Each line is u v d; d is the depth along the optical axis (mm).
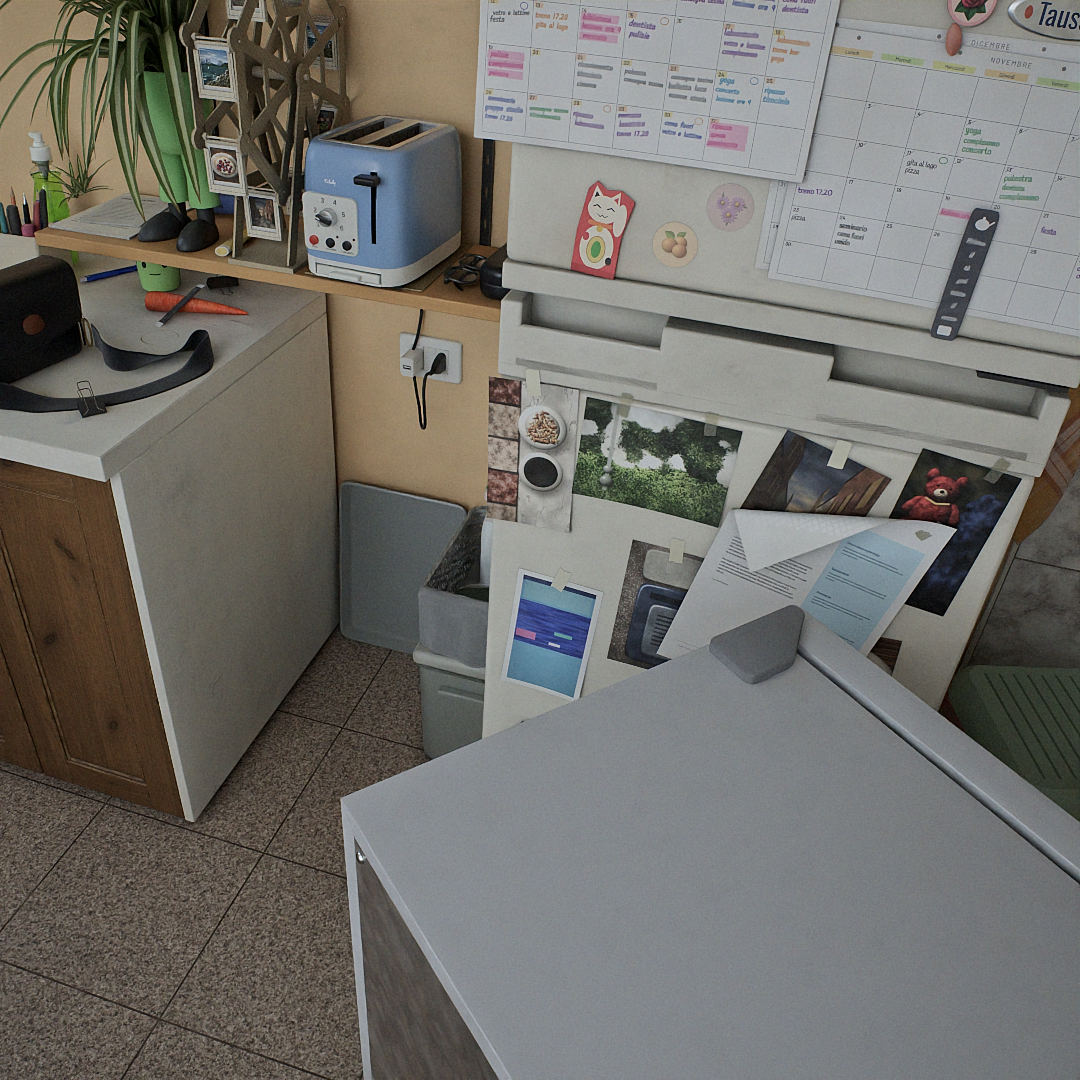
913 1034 548
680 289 912
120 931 1481
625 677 1190
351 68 1486
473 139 1495
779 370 923
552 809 668
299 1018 1390
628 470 1028
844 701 777
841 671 807
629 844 648
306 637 1938
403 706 1928
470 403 1756
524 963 571
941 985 575
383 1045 774
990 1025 555
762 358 921
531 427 1032
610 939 588
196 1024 1371
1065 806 1285
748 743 732
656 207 872
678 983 567
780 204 840
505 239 1569
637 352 953
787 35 764
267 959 1463
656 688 775
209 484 1457
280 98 1300
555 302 992
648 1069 523
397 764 1803
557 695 1232
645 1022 545
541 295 992
